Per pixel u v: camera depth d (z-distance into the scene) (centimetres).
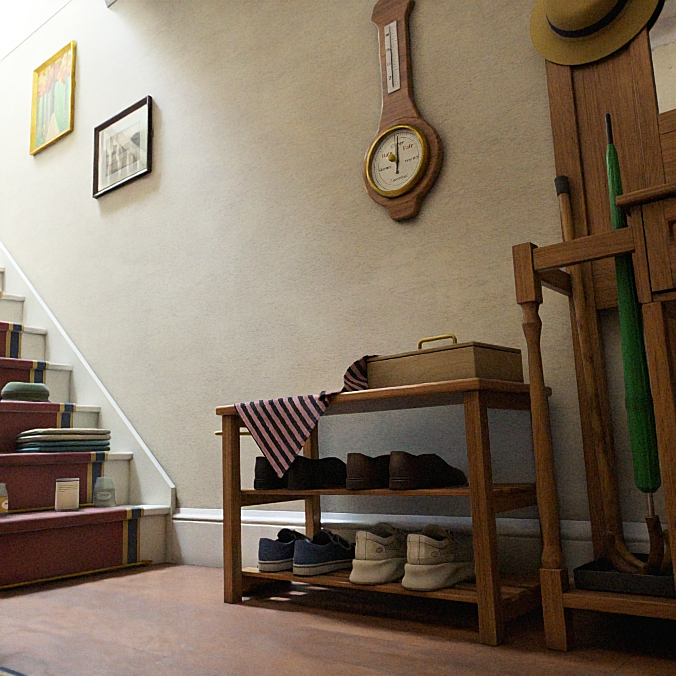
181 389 251.3
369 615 151.4
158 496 249.4
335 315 207.0
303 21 230.3
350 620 147.6
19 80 371.2
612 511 136.5
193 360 248.6
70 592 192.5
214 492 233.5
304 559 160.9
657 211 116.9
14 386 262.2
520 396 148.1
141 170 283.5
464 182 182.7
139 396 267.8
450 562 145.7
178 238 262.5
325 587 185.2
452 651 122.0
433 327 184.1
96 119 312.8
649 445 121.7
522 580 149.3
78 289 306.8
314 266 214.8
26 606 175.8
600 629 132.6
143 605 171.3
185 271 257.4
